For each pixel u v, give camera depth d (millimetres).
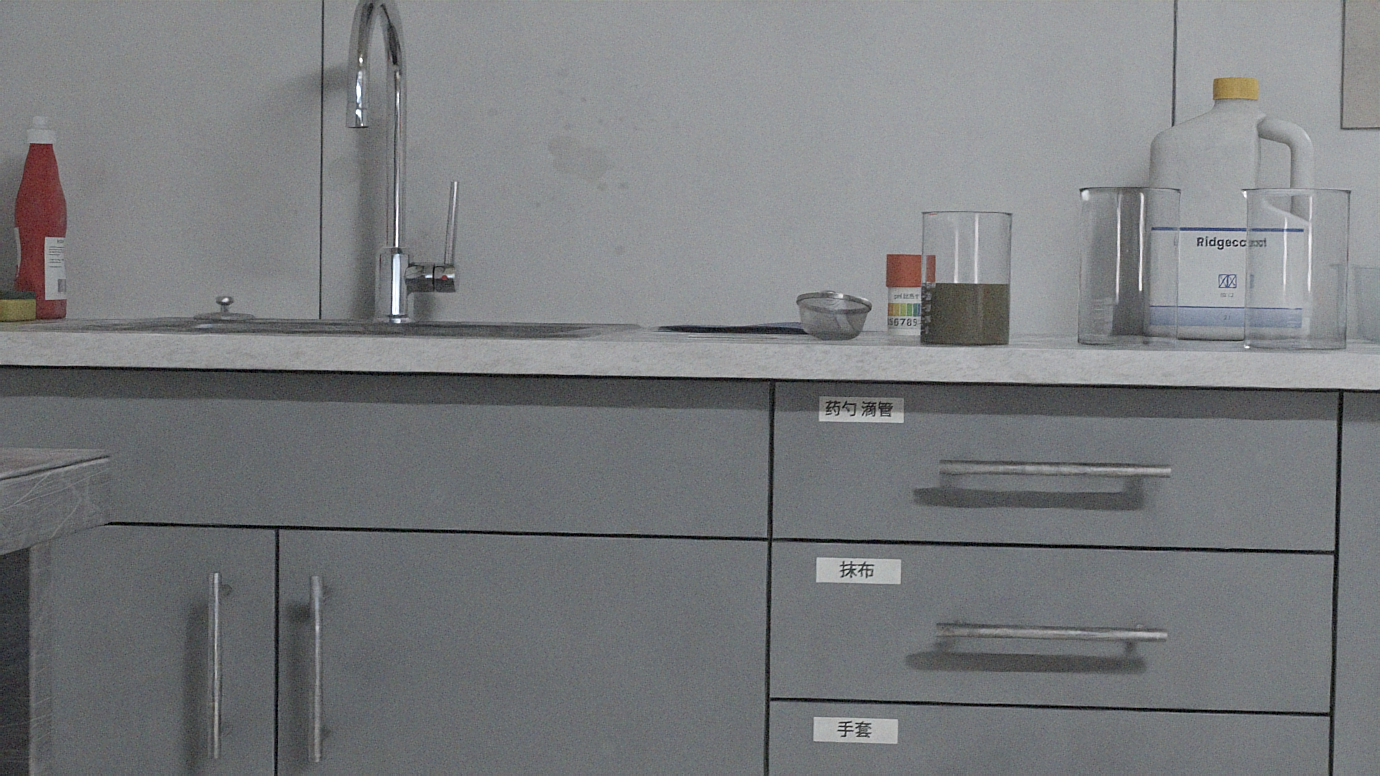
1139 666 2335
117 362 2370
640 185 2945
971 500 2343
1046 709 2345
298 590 2405
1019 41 2898
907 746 2358
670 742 2378
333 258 2982
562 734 2387
